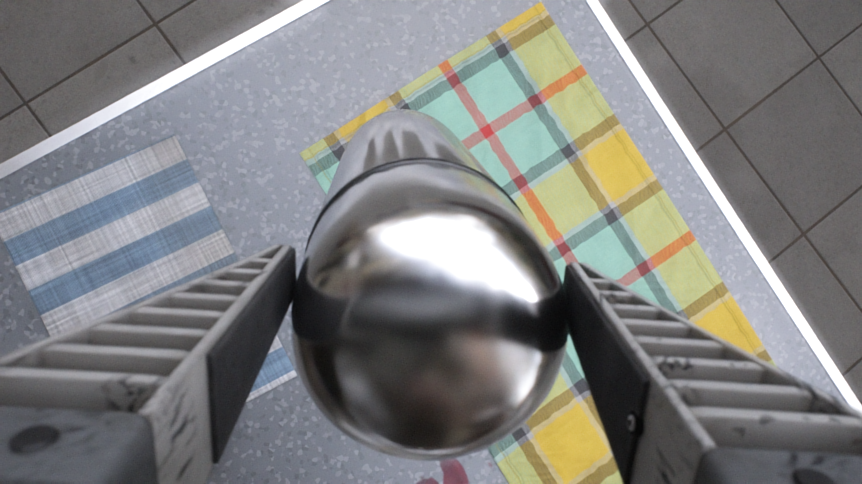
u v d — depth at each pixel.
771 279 0.655
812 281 1.441
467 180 0.149
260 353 0.121
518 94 0.629
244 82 0.598
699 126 1.443
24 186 0.566
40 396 0.084
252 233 0.586
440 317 0.123
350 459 0.578
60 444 0.069
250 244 0.585
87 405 0.084
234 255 0.581
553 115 0.631
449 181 0.142
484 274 0.122
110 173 0.575
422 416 0.129
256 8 1.345
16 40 1.280
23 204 0.563
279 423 0.574
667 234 0.634
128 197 0.575
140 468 0.073
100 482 0.065
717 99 1.454
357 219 0.129
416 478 0.584
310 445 0.575
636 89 0.646
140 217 0.574
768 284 0.644
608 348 0.112
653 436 0.092
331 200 0.168
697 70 1.455
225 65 0.597
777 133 1.465
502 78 0.629
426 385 0.126
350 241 0.125
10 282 0.557
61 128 1.275
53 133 1.272
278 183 0.593
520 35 0.635
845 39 1.508
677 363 0.099
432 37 0.625
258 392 0.573
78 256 0.565
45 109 1.275
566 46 0.640
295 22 0.609
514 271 0.124
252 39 0.613
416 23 0.624
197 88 0.592
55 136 0.583
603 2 1.442
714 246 0.640
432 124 0.276
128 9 1.312
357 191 0.151
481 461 0.592
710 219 0.642
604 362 0.114
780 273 1.434
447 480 0.586
